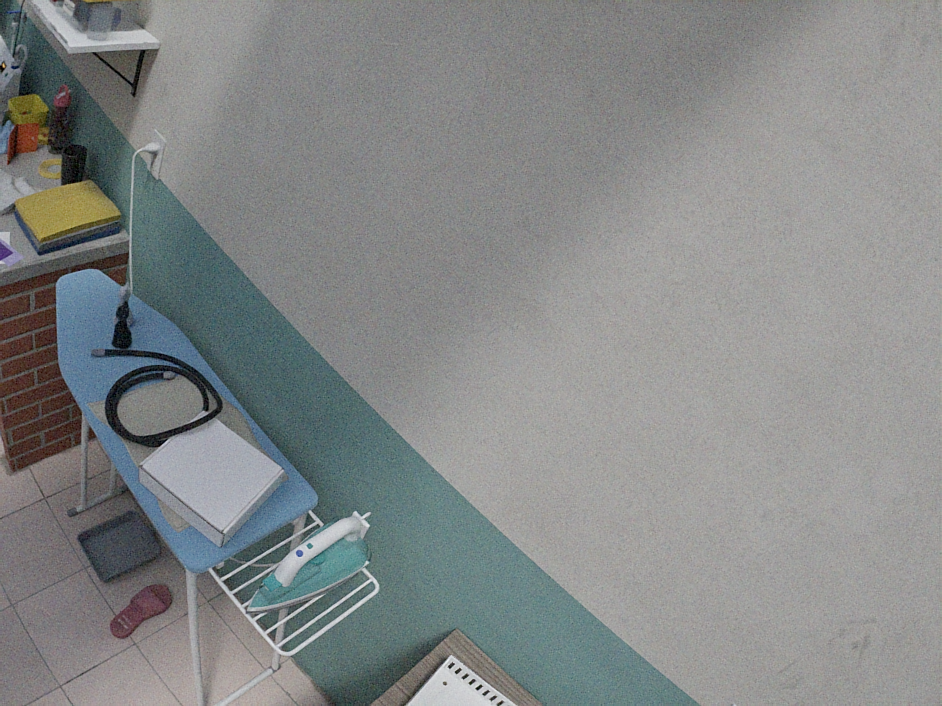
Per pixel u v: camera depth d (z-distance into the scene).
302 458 1.369
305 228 1.158
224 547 1.076
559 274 0.886
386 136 0.990
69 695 1.303
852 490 0.717
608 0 0.725
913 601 0.687
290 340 1.274
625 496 0.923
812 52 0.605
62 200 1.470
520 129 0.855
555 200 0.857
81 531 1.713
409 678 1.096
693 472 0.849
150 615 1.620
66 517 1.717
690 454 0.844
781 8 0.607
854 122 0.603
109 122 1.554
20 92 2.071
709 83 0.690
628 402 0.879
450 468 1.112
